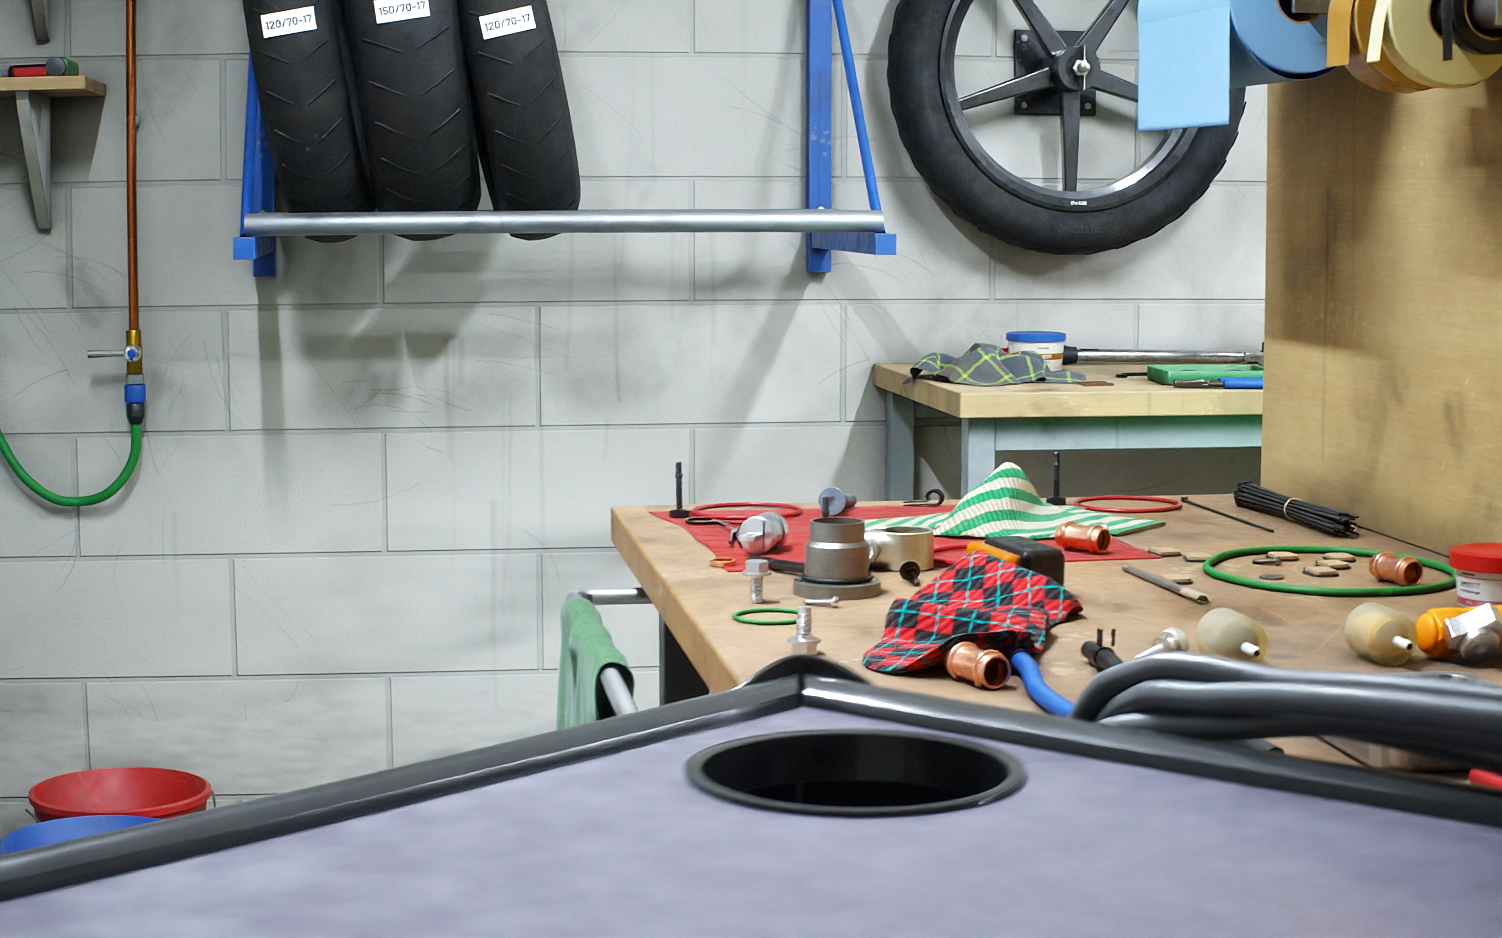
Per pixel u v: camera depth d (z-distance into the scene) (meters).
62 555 3.687
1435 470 1.765
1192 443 3.350
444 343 3.738
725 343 3.803
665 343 3.789
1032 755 0.479
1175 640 1.355
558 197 3.222
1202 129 3.737
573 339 3.767
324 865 0.398
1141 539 1.850
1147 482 3.933
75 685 3.714
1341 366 1.946
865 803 0.535
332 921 0.367
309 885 0.386
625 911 0.374
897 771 0.495
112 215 3.638
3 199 3.609
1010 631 1.325
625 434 3.797
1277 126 2.076
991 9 3.802
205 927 0.362
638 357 3.785
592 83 3.724
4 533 3.670
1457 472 1.726
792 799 0.546
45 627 3.696
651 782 0.458
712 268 3.786
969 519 1.854
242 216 3.200
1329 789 0.440
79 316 3.648
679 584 1.637
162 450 3.692
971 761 0.483
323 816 0.424
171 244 3.657
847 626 1.476
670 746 0.488
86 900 0.374
